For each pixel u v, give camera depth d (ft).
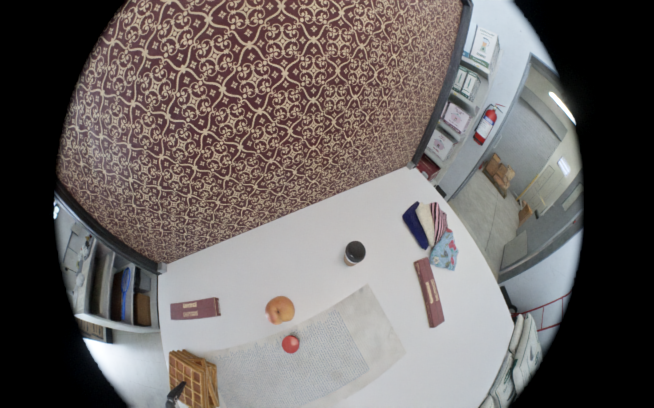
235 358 0.880
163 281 1.161
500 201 5.633
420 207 1.742
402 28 0.677
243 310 1.209
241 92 0.724
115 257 1.294
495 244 3.801
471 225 4.547
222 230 1.515
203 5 0.210
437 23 0.599
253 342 1.024
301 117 1.075
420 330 1.056
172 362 0.476
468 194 5.749
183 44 0.309
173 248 1.230
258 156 1.141
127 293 1.280
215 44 0.424
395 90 1.215
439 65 1.072
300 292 1.381
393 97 1.280
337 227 1.846
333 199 2.105
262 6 0.377
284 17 0.478
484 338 0.684
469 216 4.850
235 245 1.638
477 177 6.923
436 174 5.033
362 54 0.832
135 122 0.362
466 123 2.798
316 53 0.735
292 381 0.820
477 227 4.464
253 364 0.880
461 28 0.556
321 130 1.254
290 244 1.696
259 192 1.426
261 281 1.419
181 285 1.212
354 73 0.948
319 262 1.582
